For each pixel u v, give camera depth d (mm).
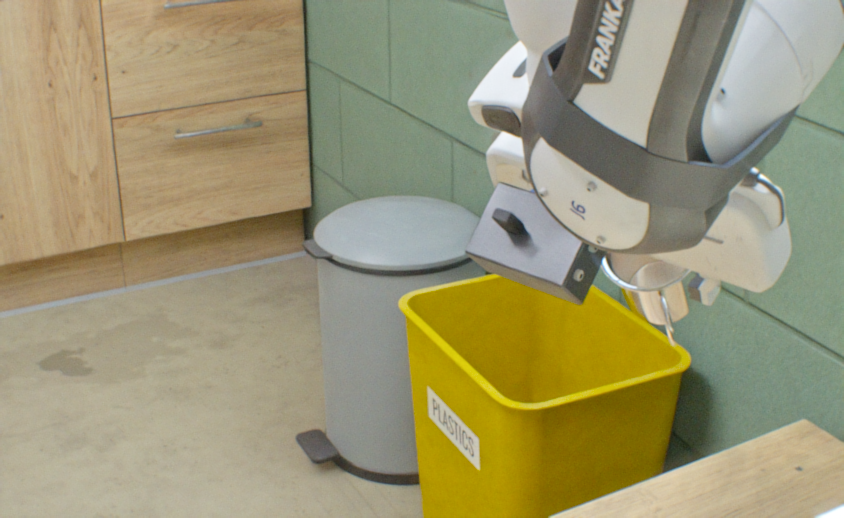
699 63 402
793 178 1231
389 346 1757
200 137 2449
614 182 459
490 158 722
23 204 2315
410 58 2045
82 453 1945
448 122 1960
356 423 1840
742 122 473
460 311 1614
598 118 450
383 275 1706
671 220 468
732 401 1405
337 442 1896
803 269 1244
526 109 495
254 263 2697
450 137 1965
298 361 2261
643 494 1078
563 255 598
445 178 2013
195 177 2478
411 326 1531
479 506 1452
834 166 1170
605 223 482
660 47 407
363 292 1730
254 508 1802
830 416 1246
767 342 1324
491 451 1374
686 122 427
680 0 387
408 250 1708
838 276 1196
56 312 2469
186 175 2466
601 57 427
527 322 1672
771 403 1337
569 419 1326
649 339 1465
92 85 2293
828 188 1184
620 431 1374
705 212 468
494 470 1379
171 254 2589
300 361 2261
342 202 2490
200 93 2411
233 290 2572
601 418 1350
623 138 447
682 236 479
